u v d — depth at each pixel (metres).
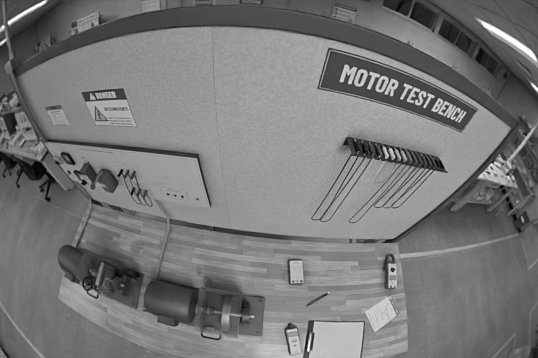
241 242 1.039
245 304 0.782
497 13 0.598
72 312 0.988
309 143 0.550
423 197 0.734
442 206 0.768
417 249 1.986
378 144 0.520
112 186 0.690
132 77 0.393
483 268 1.767
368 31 0.296
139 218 1.021
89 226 0.905
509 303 1.244
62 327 0.811
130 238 0.934
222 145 0.574
